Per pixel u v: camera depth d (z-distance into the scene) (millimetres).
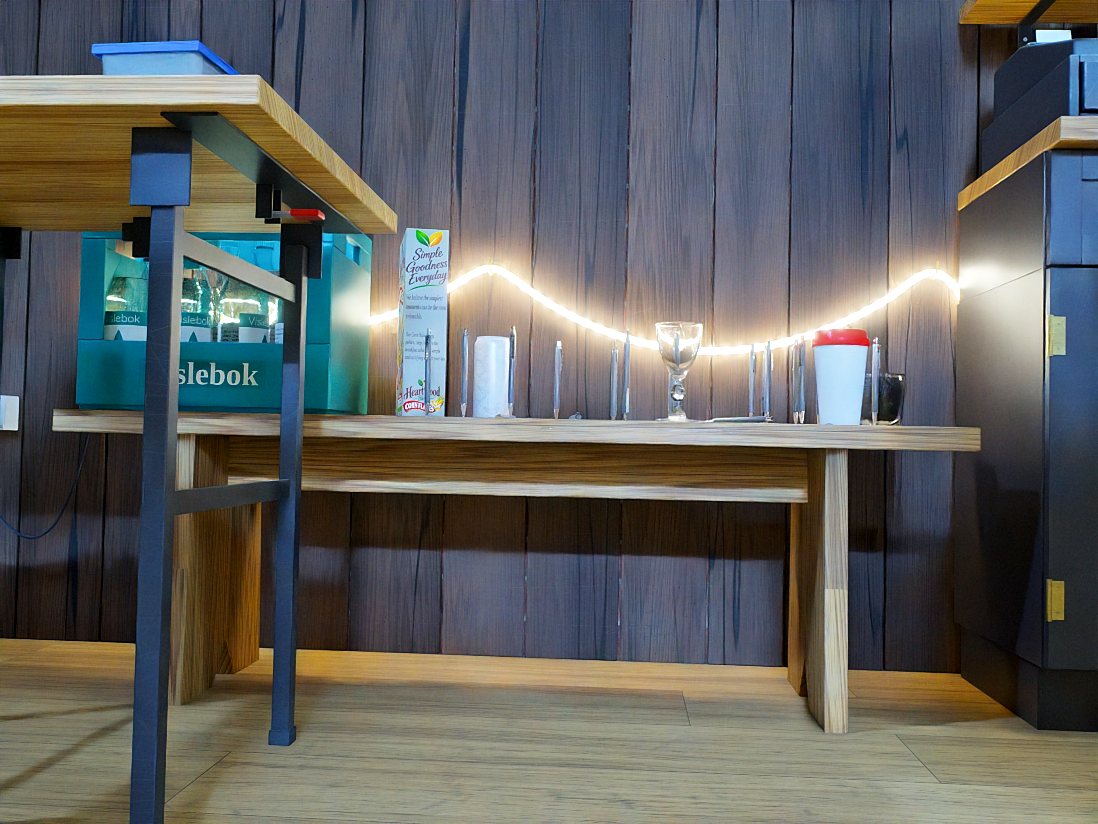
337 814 1189
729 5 2098
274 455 1822
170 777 1305
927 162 2060
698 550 2063
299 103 2157
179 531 1674
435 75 2137
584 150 2108
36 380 2175
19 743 1433
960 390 1990
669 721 1622
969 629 1944
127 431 1664
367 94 2146
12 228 1579
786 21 2089
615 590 2072
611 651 2068
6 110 1007
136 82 981
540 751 1449
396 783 1301
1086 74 1558
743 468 1762
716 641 2054
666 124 2098
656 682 1888
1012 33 2057
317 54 2158
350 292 1817
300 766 1360
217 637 1794
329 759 1392
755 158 2083
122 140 1101
